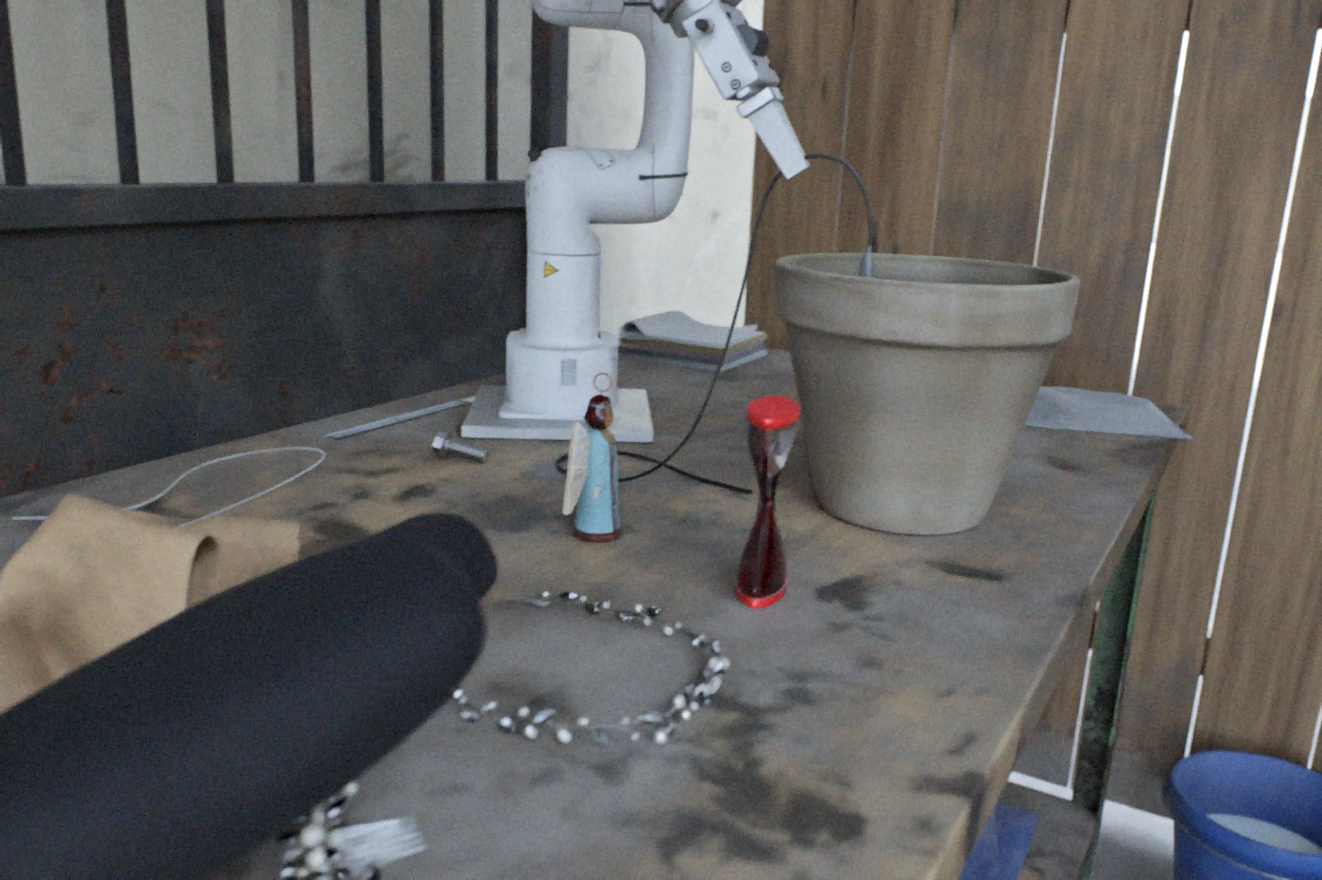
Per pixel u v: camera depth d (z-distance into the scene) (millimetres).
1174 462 1733
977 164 1791
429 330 1589
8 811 352
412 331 1559
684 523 914
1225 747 1782
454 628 446
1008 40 1729
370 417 1209
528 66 1798
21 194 1037
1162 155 1653
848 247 1929
